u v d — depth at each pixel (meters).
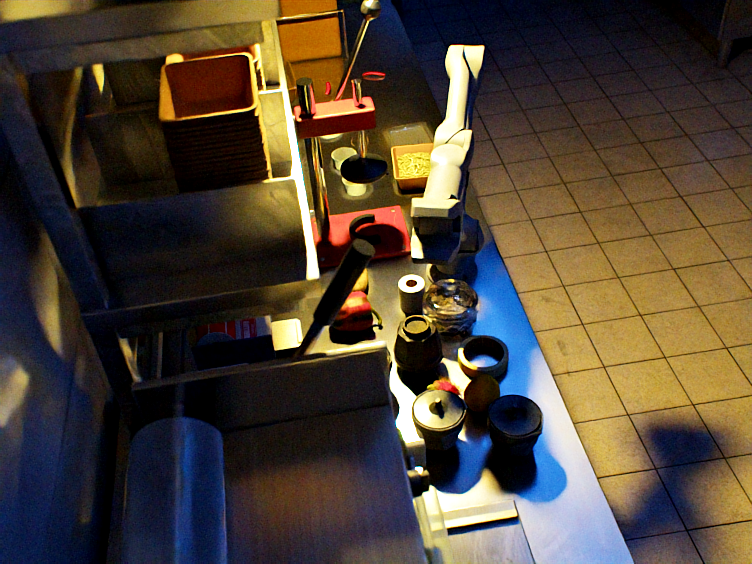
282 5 2.425
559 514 1.349
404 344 1.533
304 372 1.002
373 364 1.010
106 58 0.799
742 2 3.830
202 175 0.990
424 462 1.153
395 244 1.858
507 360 1.567
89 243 0.959
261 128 0.975
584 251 3.181
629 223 3.282
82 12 0.761
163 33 0.783
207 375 0.984
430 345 1.537
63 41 0.775
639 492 2.404
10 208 0.902
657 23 4.465
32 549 0.820
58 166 0.885
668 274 3.054
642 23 4.479
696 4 4.078
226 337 1.583
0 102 0.810
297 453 1.015
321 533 0.933
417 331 1.533
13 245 0.893
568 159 3.630
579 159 3.623
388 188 2.036
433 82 4.207
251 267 1.029
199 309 1.008
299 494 0.972
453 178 1.496
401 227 1.901
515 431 1.372
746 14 3.872
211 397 1.006
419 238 1.453
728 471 2.435
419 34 4.599
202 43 0.802
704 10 4.013
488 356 1.608
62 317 1.021
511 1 4.804
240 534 0.940
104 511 1.075
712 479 2.419
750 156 3.541
